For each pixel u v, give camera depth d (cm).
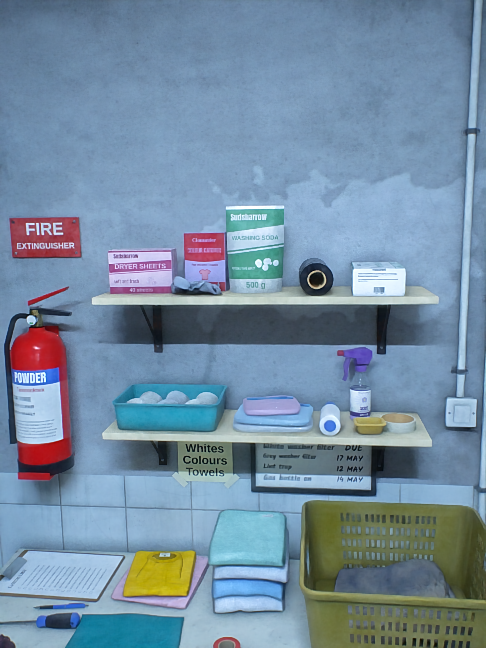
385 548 169.8
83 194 172.7
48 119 170.3
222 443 180.2
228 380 177.2
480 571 154.3
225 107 164.7
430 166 161.7
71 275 176.9
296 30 159.7
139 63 165.2
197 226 170.8
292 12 159.1
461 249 164.4
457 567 167.7
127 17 163.6
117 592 166.7
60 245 175.2
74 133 170.1
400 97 159.7
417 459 175.1
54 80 168.3
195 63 163.7
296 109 162.9
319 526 171.4
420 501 177.1
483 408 169.3
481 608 126.1
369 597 128.1
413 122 160.4
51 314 168.0
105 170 170.9
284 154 165.1
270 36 160.6
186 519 185.7
